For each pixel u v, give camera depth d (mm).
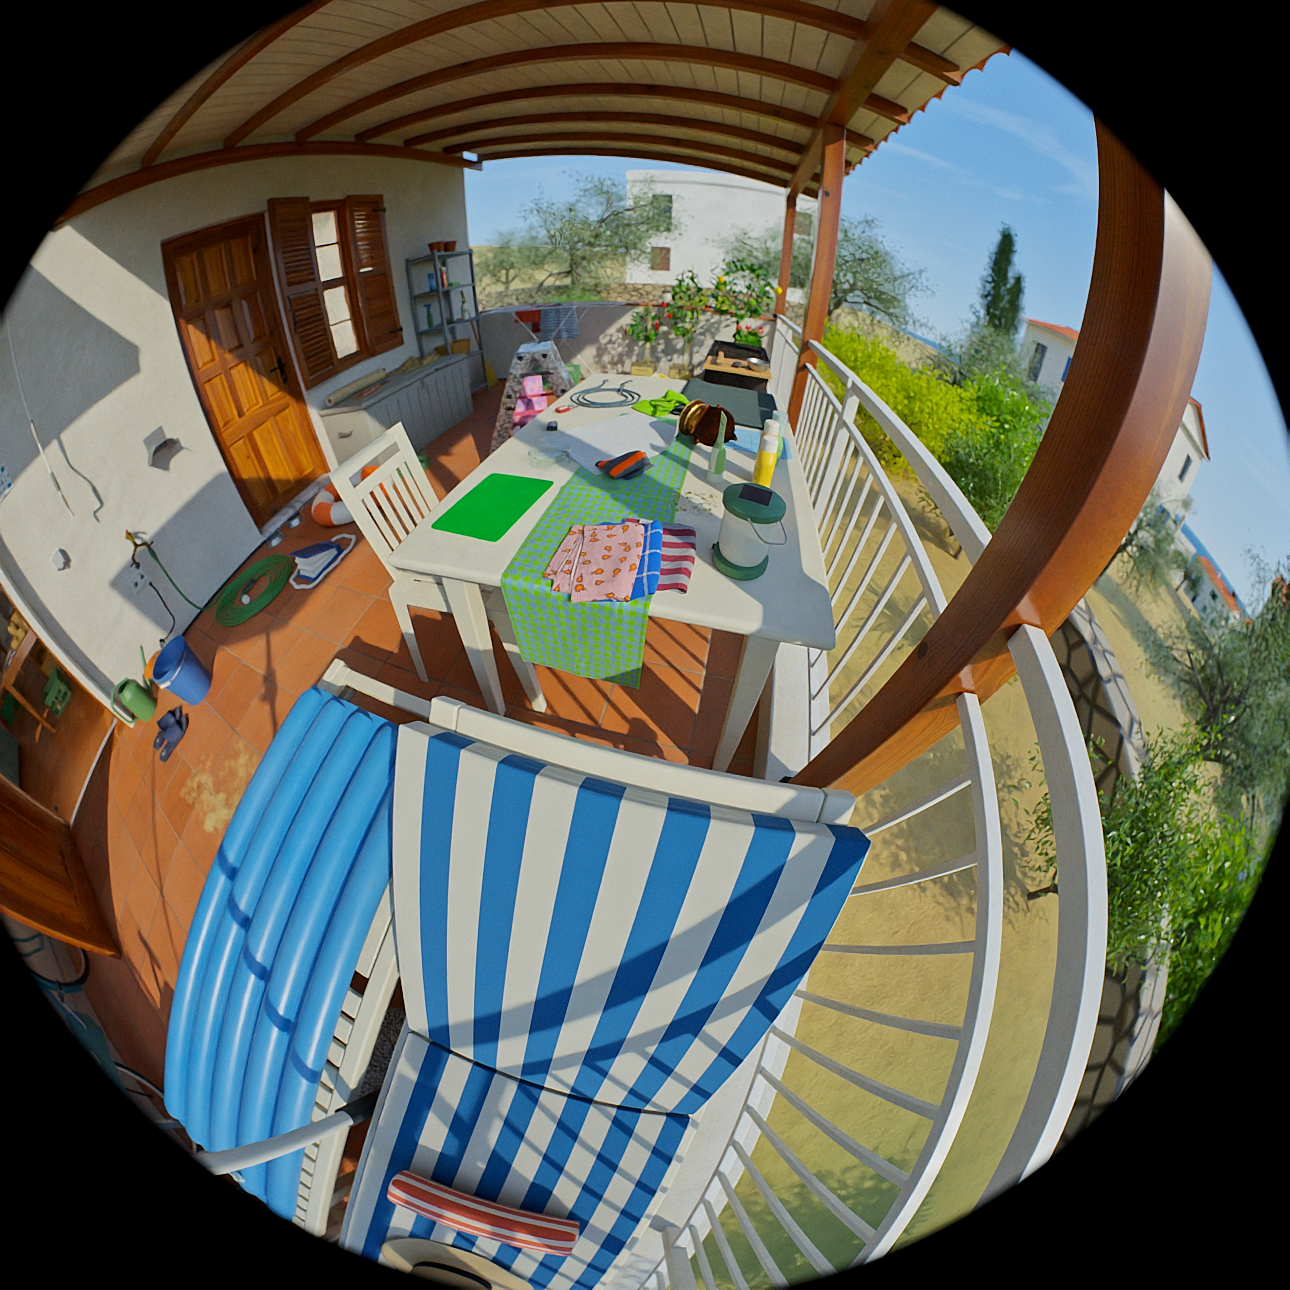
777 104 713
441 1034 372
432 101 750
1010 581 285
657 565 643
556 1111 300
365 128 833
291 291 1350
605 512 782
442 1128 227
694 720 1258
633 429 1084
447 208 2245
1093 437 146
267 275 1204
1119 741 724
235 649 1397
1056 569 227
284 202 845
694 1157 269
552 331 3121
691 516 777
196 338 980
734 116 990
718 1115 363
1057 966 81
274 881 497
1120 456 124
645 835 353
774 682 1177
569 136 1620
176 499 1234
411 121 898
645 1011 332
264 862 534
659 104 1002
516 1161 194
